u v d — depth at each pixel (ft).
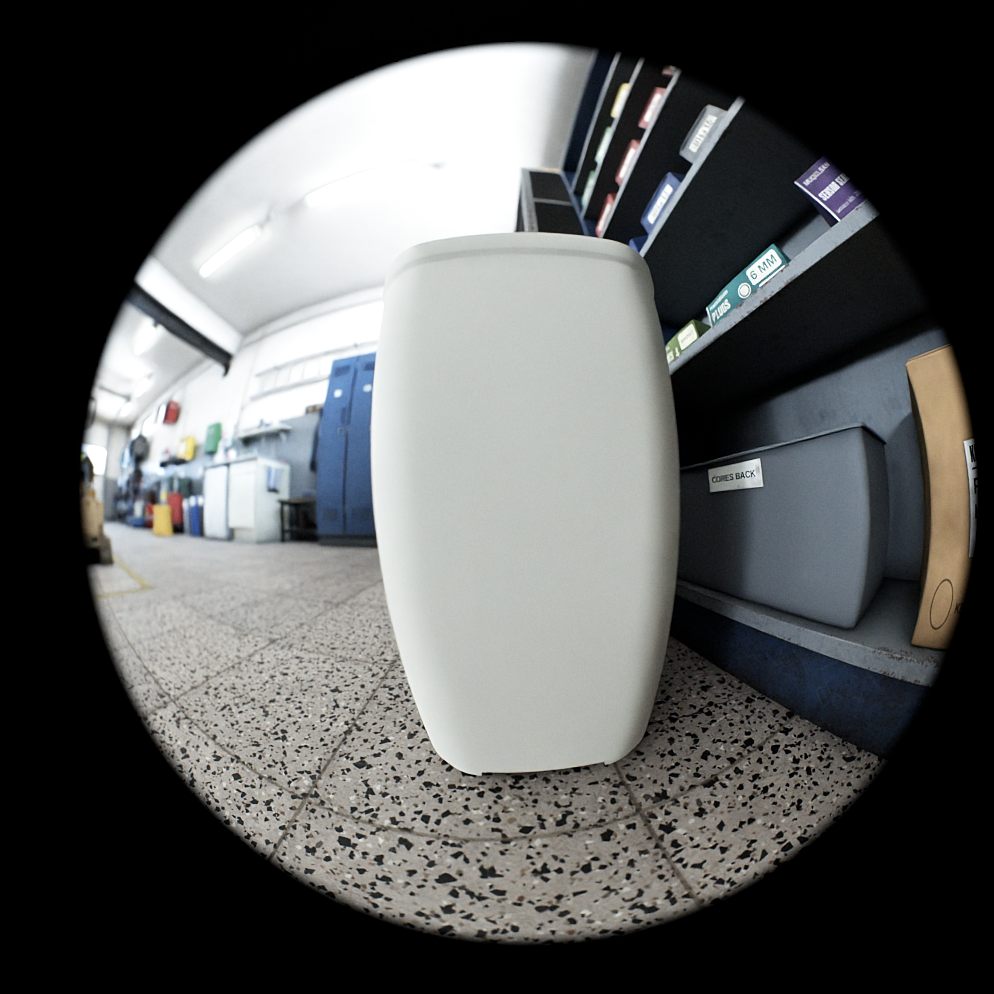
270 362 7.556
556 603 0.520
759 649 0.708
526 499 0.520
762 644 0.699
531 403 0.522
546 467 0.522
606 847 0.220
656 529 0.537
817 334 0.566
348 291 8.020
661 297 1.579
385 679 1.028
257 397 7.404
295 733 0.465
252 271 4.110
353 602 2.123
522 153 3.345
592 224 1.928
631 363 0.535
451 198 4.881
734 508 0.954
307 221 3.597
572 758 0.518
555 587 0.521
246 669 0.673
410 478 0.510
